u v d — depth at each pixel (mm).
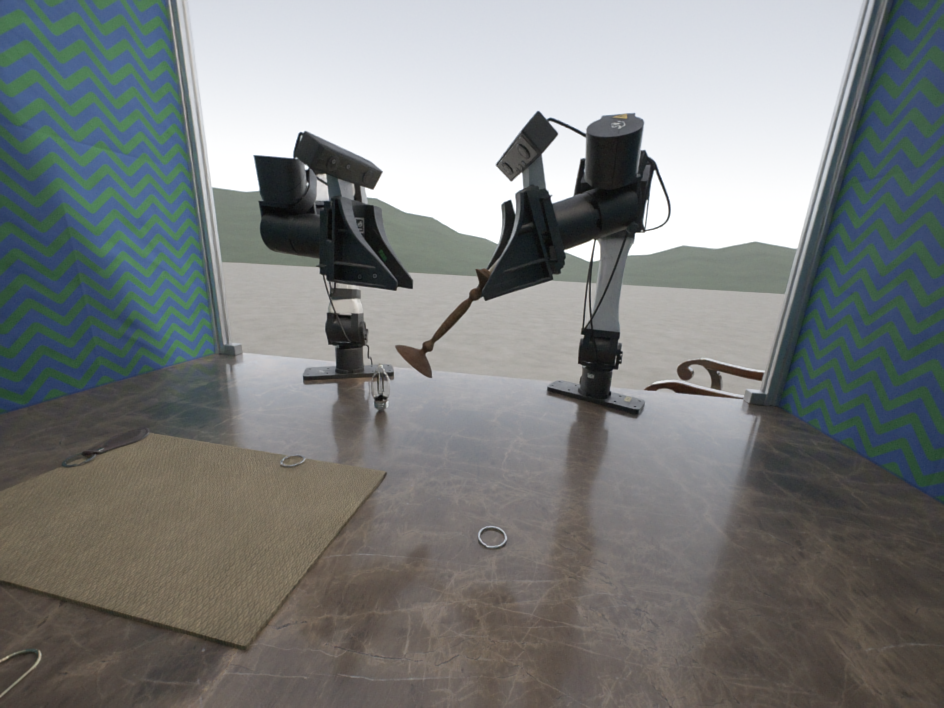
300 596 306
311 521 386
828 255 706
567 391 803
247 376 822
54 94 620
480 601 310
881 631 302
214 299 942
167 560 329
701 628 297
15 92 575
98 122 684
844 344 653
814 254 727
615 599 319
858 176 654
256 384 777
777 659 276
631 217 430
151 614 281
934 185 526
